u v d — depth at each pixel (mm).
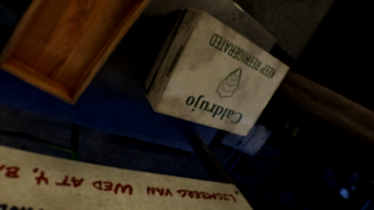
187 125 628
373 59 2509
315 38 1967
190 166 2027
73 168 315
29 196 235
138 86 509
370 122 928
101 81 468
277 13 1600
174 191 396
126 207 305
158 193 368
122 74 480
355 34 2117
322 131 1103
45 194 250
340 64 2243
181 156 1915
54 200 251
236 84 461
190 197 404
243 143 1988
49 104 445
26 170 263
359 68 2453
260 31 573
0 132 624
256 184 2700
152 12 443
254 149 2112
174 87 403
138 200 329
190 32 374
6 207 207
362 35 2178
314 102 1158
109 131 534
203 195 432
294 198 3488
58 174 289
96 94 477
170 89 402
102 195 300
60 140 1390
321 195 4055
